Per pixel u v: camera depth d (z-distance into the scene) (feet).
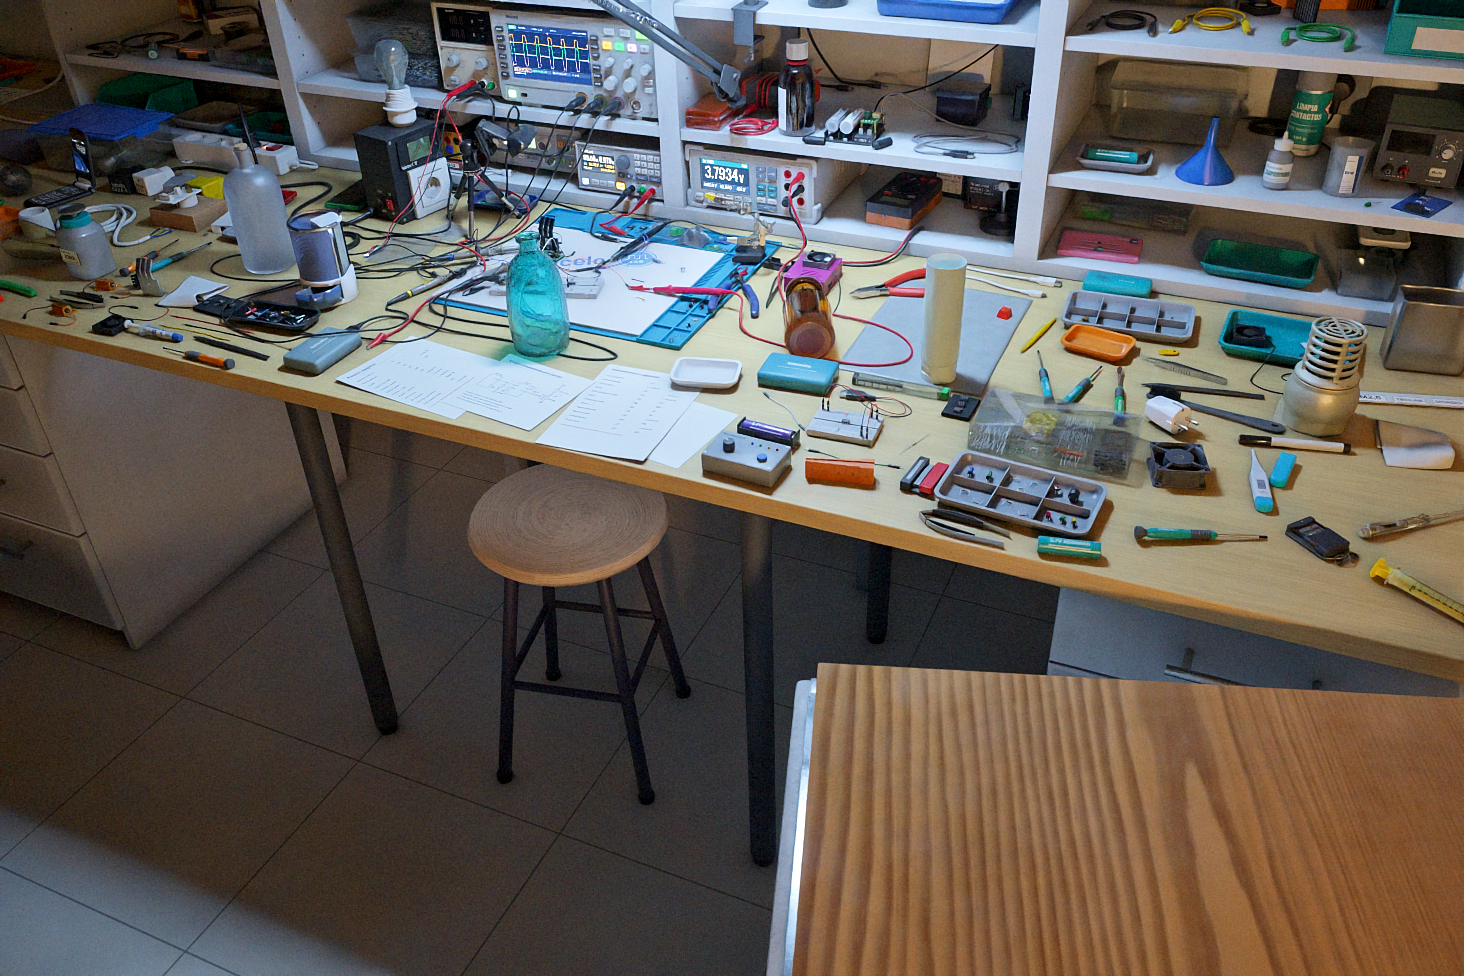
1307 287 5.728
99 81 8.371
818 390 5.157
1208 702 3.479
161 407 7.396
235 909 6.027
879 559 7.091
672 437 4.928
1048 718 3.446
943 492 4.528
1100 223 6.412
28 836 6.438
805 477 4.665
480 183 7.224
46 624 7.857
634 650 7.501
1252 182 5.646
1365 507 4.413
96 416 6.980
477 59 6.909
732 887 6.054
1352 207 5.372
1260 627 3.984
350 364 5.512
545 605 6.831
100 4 8.254
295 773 6.750
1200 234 6.261
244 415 8.044
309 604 7.951
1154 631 4.294
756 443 4.720
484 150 6.471
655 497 6.119
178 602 7.860
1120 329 5.483
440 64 7.026
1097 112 6.526
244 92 8.769
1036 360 5.370
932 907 2.946
